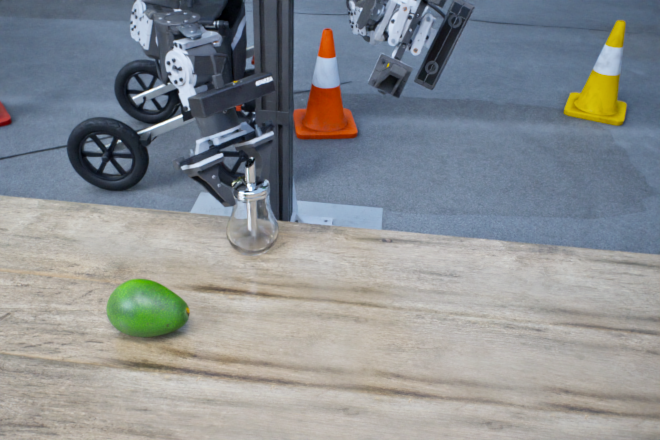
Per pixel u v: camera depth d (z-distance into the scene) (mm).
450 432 675
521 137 2901
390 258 927
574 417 697
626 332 813
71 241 936
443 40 860
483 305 847
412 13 823
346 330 799
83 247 924
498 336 799
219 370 737
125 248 926
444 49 863
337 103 2821
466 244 962
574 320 828
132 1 4530
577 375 749
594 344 793
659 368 762
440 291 868
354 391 718
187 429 668
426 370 747
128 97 2827
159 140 2759
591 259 941
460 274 901
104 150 2317
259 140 895
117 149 2365
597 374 751
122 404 692
